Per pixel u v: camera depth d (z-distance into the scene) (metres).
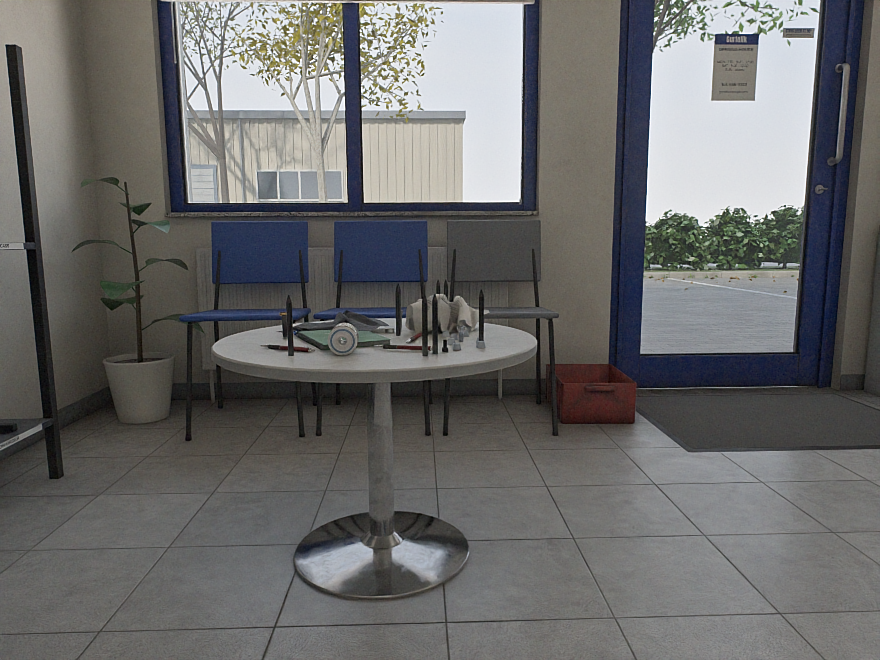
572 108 2.822
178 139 2.837
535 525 1.632
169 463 2.104
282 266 2.702
